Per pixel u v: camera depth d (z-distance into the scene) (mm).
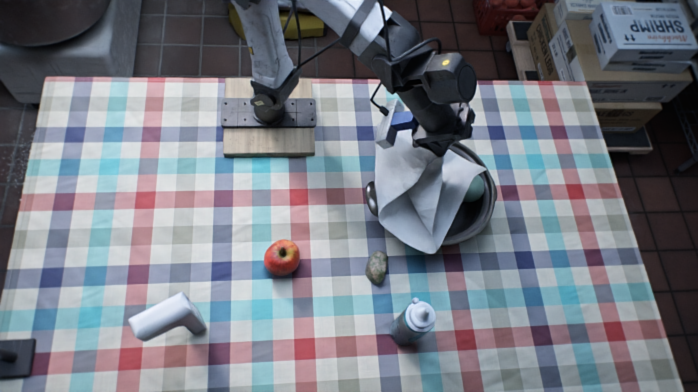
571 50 1842
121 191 1027
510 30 2252
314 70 2209
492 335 986
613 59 1727
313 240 1027
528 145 1176
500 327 994
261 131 1097
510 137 1180
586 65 1794
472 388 942
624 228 1113
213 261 988
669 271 1993
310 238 1028
